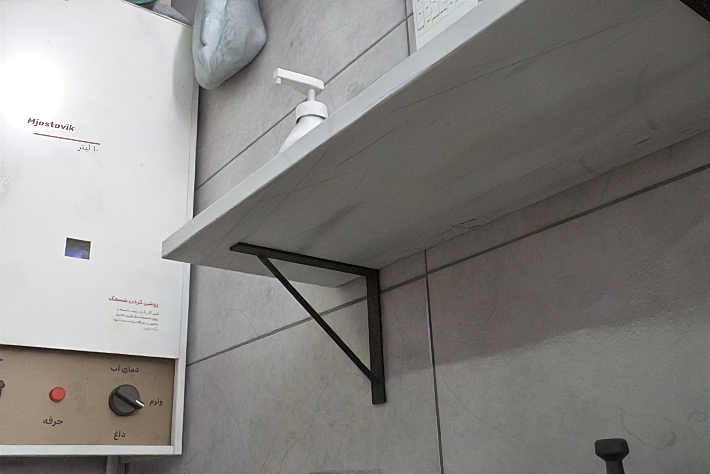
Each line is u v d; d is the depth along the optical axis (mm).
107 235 993
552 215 532
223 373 927
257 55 1029
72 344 917
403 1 747
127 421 959
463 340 583
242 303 921
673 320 439
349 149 447
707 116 424
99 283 964
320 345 753
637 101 404
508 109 407
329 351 738
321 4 897
